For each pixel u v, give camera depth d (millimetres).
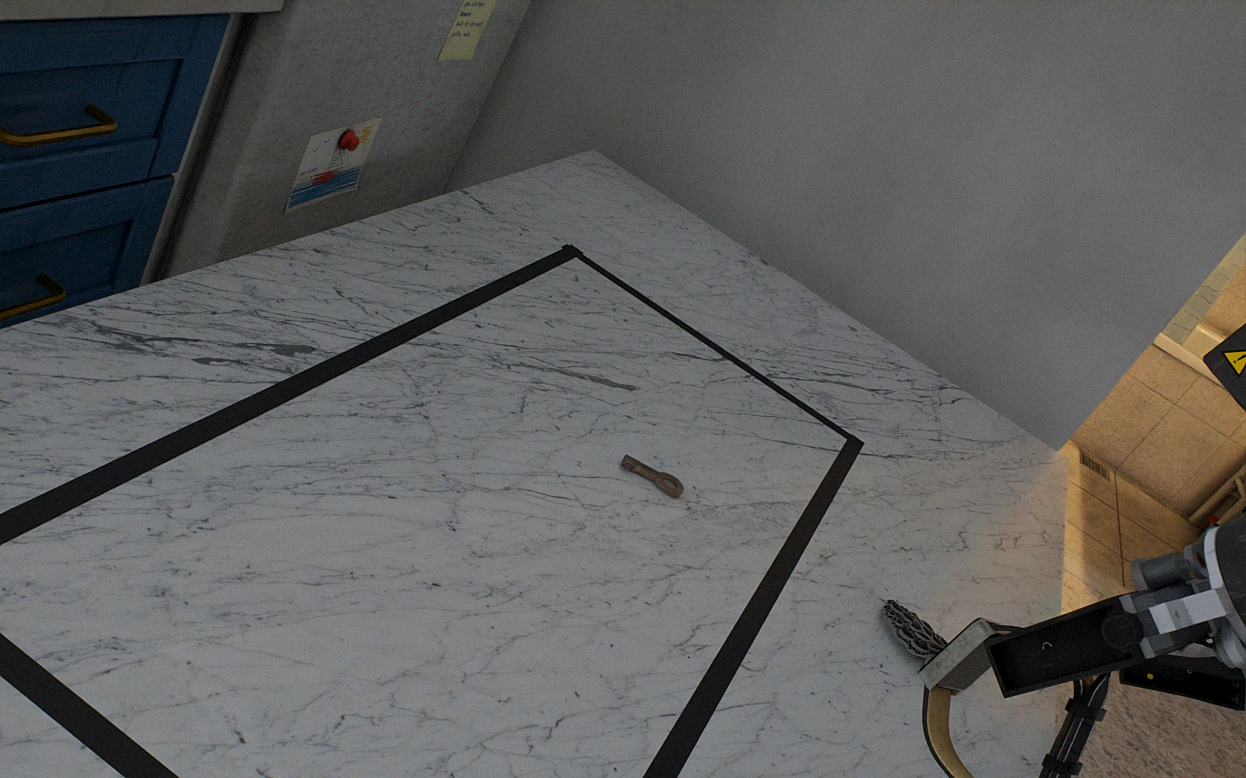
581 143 1736
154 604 633
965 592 1093
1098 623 474
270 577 690
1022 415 1636
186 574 661
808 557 1007
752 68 1613
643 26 1647
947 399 1500
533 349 1076
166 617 630
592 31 1675
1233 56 1409
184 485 718
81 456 696
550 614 783
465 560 787
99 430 721
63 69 953
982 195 1561
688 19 1622
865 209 1621
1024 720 959
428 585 749
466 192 1301
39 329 771
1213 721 2833
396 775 618
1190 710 2822
